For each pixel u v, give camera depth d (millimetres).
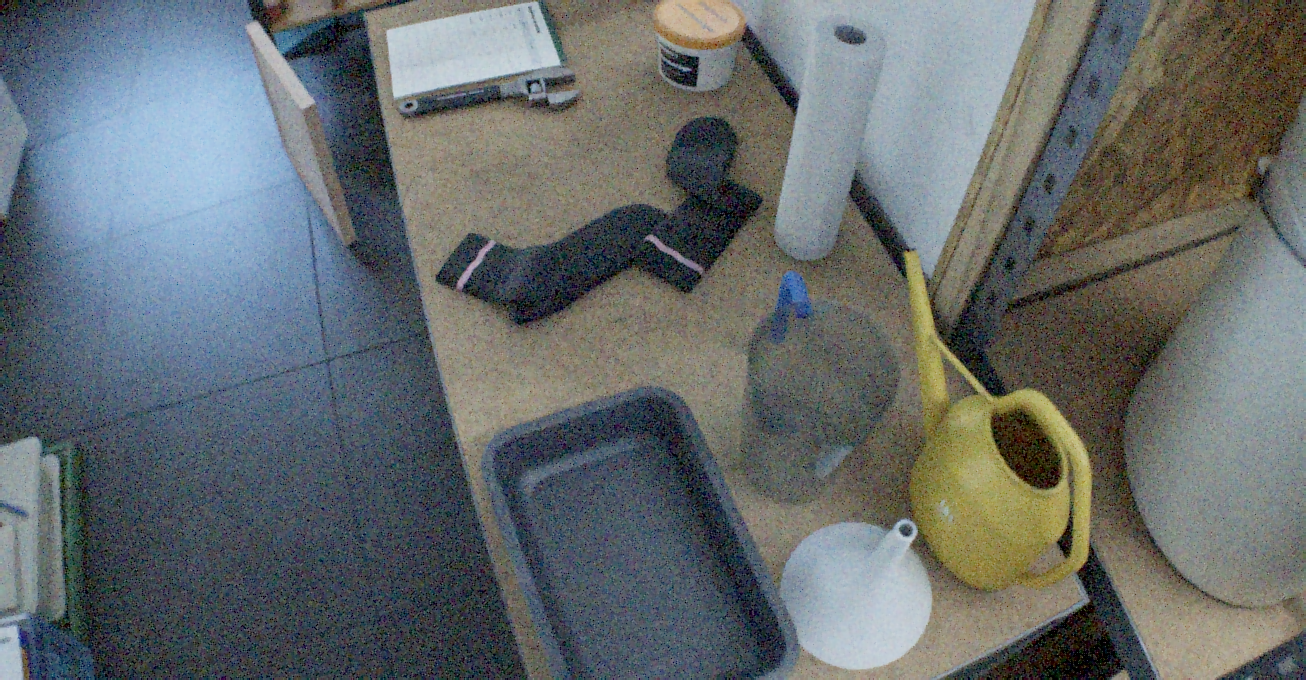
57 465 1566
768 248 841
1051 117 585
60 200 2108
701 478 661
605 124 938
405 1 2558
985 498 578
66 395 1733
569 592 637
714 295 806
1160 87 666
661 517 675
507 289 780
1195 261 860
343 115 2285
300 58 2450
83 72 2478
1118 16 484
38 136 2285
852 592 594
